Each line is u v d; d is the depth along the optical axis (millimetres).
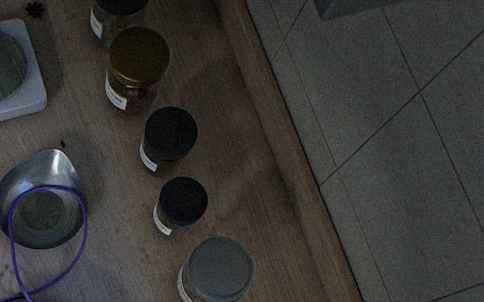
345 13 393
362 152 777
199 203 863
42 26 1023
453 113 612
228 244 822
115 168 968
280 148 945
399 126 696
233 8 974
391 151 721
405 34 648
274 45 921
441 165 647
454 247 661
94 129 982
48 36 1019
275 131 946
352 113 776
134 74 877
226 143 981
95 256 935
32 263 931
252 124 989
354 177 809
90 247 938
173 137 885
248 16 965
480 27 554
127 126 984
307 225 926
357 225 832
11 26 986
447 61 602
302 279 932
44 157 941
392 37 668
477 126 587
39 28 1022
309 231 925
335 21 760
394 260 772
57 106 990
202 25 1028
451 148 627
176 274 931
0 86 950
